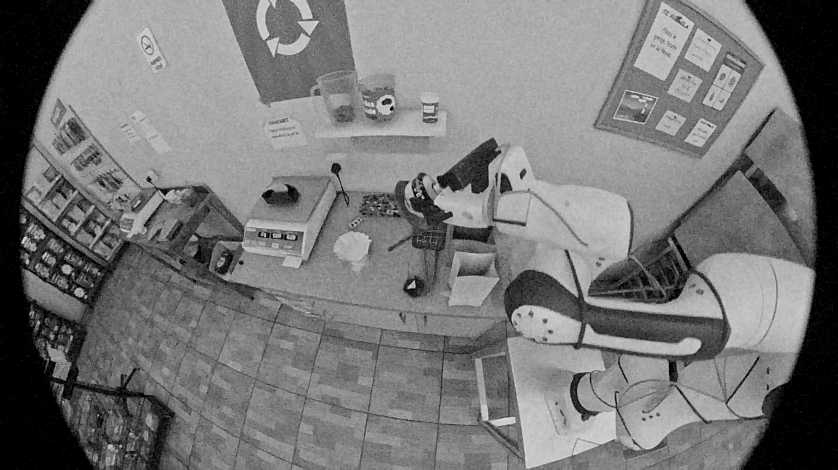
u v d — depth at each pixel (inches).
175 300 58.74
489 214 12.44
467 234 28.30
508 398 43.58
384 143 30.79
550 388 22.37
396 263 30.36
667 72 14.35
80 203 47.81
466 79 22.03
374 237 33.22
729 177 19.85
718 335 3.64
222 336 52.51
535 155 29.00
